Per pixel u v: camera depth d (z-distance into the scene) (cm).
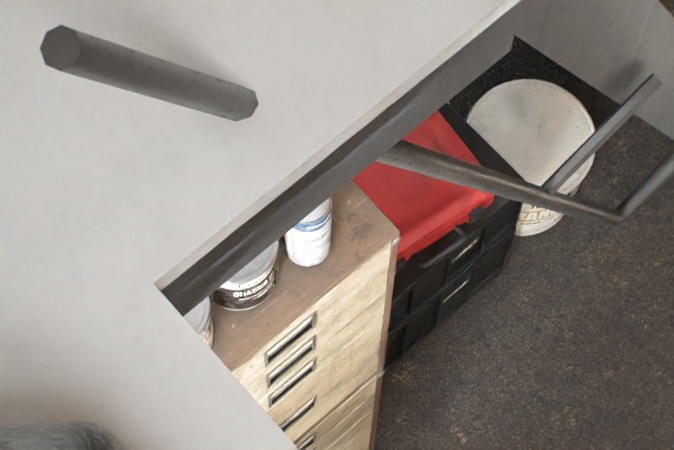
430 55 166.9
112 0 168.7
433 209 336.9
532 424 382.9
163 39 167.3
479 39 172.5
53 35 132.2
